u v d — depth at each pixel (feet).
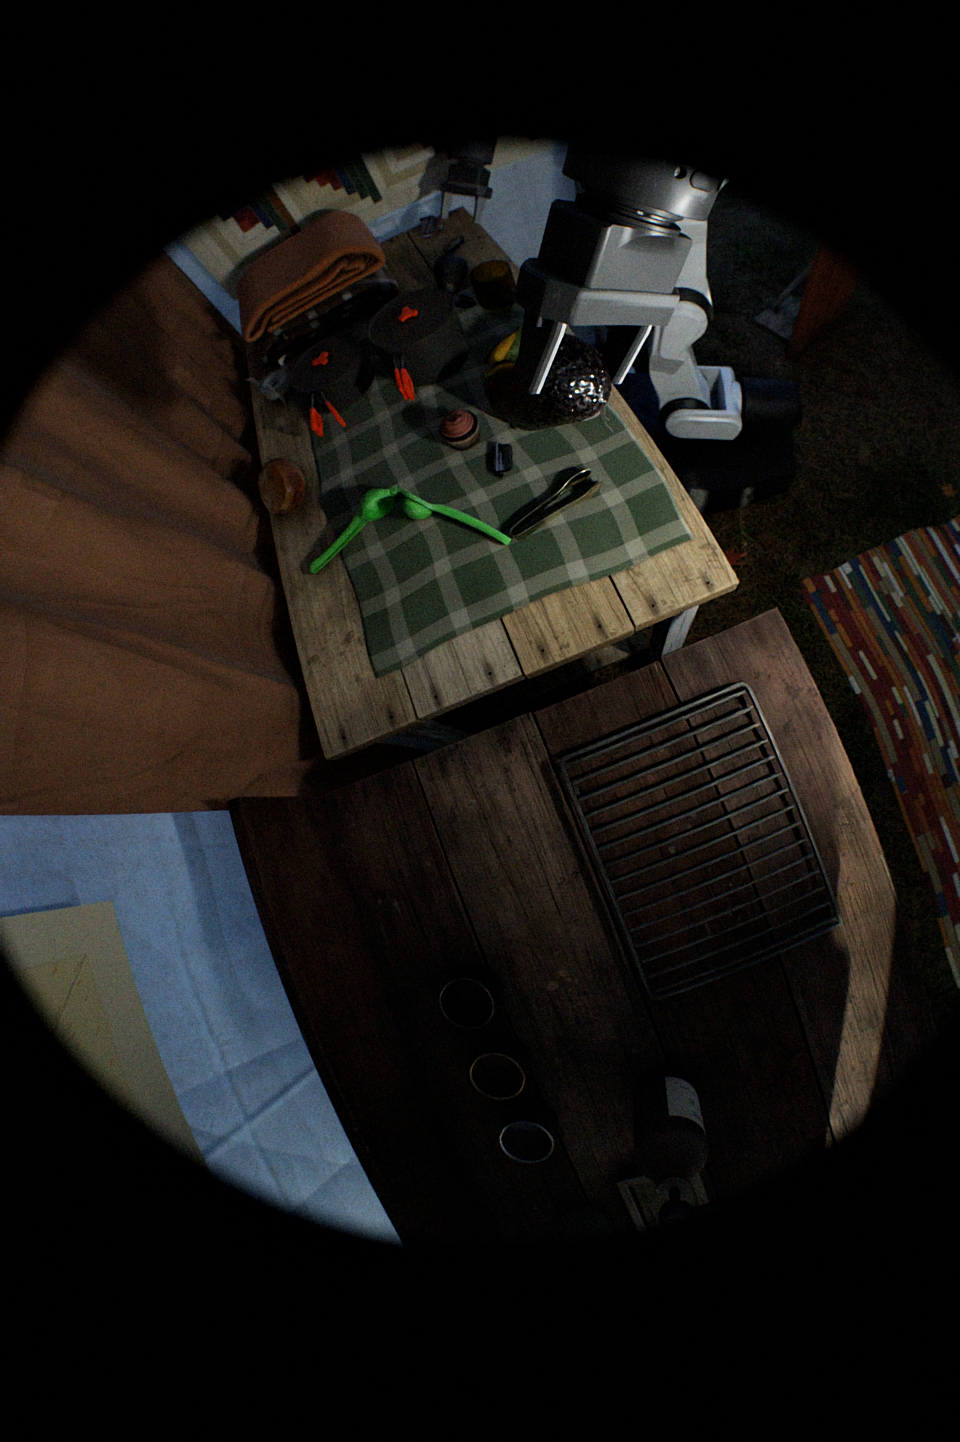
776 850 1.639
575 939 1.755
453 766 1.982
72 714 1.243
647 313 0.858
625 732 1.794
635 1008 1.652
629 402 4.419
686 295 2.594
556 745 1.902
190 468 2.261
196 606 2.086
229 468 2.807
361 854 2.011
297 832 1.833
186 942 1.551
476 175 2.420
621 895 1.696
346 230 2.529
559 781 1.904
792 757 1.682
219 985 1.593
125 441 1.804
